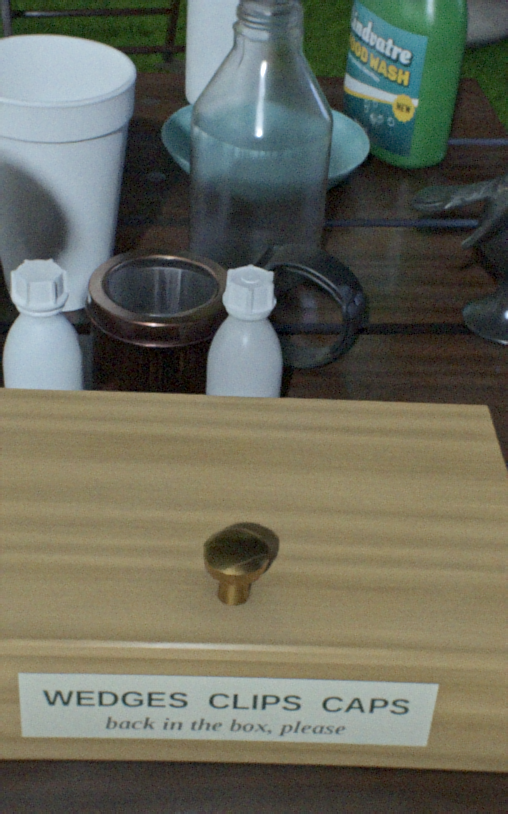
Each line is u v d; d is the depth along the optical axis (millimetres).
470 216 839
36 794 451
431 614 436
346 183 870
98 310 632
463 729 455
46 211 665
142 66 3057
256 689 441
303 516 474
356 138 883
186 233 798
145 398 531
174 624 425
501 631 431
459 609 439
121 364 639
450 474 500
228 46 916
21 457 494
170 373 637
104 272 656
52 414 518
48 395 529
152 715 448
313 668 435
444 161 908
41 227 672
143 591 437
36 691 439
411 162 883
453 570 455
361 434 518
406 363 690
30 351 578
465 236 815
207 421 520
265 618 429
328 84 1015
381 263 780
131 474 489
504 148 931
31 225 672
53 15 2846
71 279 699
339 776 464
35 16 2838
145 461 496
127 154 888
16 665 432
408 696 444
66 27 3217
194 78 942
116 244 781
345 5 3475
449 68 848
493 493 492
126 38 3175
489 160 913
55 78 704
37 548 452
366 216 831
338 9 3450
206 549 424
